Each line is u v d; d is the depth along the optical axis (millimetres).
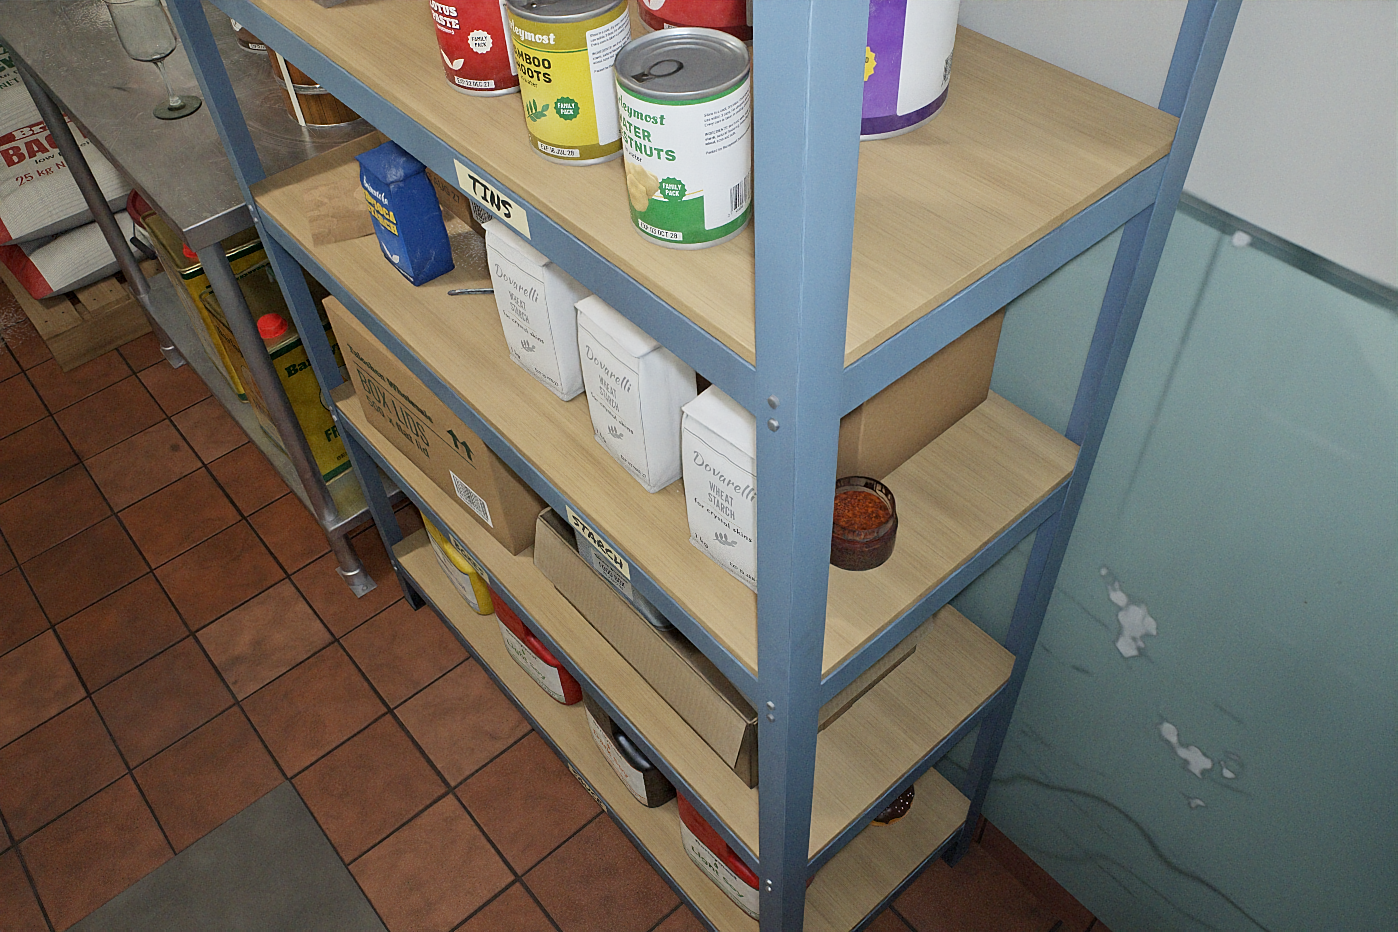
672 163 696
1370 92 737
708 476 926
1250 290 886
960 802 1670
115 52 1896
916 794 1682
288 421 1864
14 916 1776
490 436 1179
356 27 991
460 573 1862
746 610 981
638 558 1025
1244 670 1111
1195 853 1335
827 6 485
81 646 2130
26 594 2222
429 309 1285
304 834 1850
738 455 883
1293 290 856
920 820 1654
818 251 583
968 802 1669
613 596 1283
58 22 1988
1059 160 798
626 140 710
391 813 1870
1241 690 1129
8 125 2840
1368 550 924
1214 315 924
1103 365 1020
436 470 1568
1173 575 1121
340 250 1372
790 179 552
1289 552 991
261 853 1831
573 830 1836
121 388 2630
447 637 2108
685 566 1017
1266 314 886
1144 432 1052
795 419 668
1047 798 1540
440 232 1284
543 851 1814
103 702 2043
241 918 1759
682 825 1557
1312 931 1238
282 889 1788
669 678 1247
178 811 1888
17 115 2848
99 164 2589
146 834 1863
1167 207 863
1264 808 1195
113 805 1902
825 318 624
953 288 712
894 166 801
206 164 1635
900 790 1303
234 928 1748
